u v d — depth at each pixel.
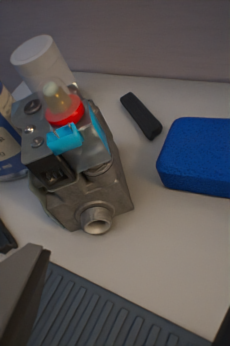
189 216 0.258
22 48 0.357
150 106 0.356
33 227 0.311
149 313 0.218
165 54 0.352
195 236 0.246
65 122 0.196
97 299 0.236
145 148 0.320
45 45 0.342
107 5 0.339
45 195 0.268
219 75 0.337
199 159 0.248
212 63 0.329
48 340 0.233
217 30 0.295
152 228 0.263
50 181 0.233
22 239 0.307
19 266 0.057
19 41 0.482
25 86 0.489
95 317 0.230
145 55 0.369
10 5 0.423
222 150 0.246
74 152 0.215
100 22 0.364
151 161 0.307
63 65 0.364
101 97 0.400
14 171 0.346
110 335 0.217
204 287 0.221
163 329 0.209
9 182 0.365
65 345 0.226
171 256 0.243
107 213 0.263
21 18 0.434
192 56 0.335
